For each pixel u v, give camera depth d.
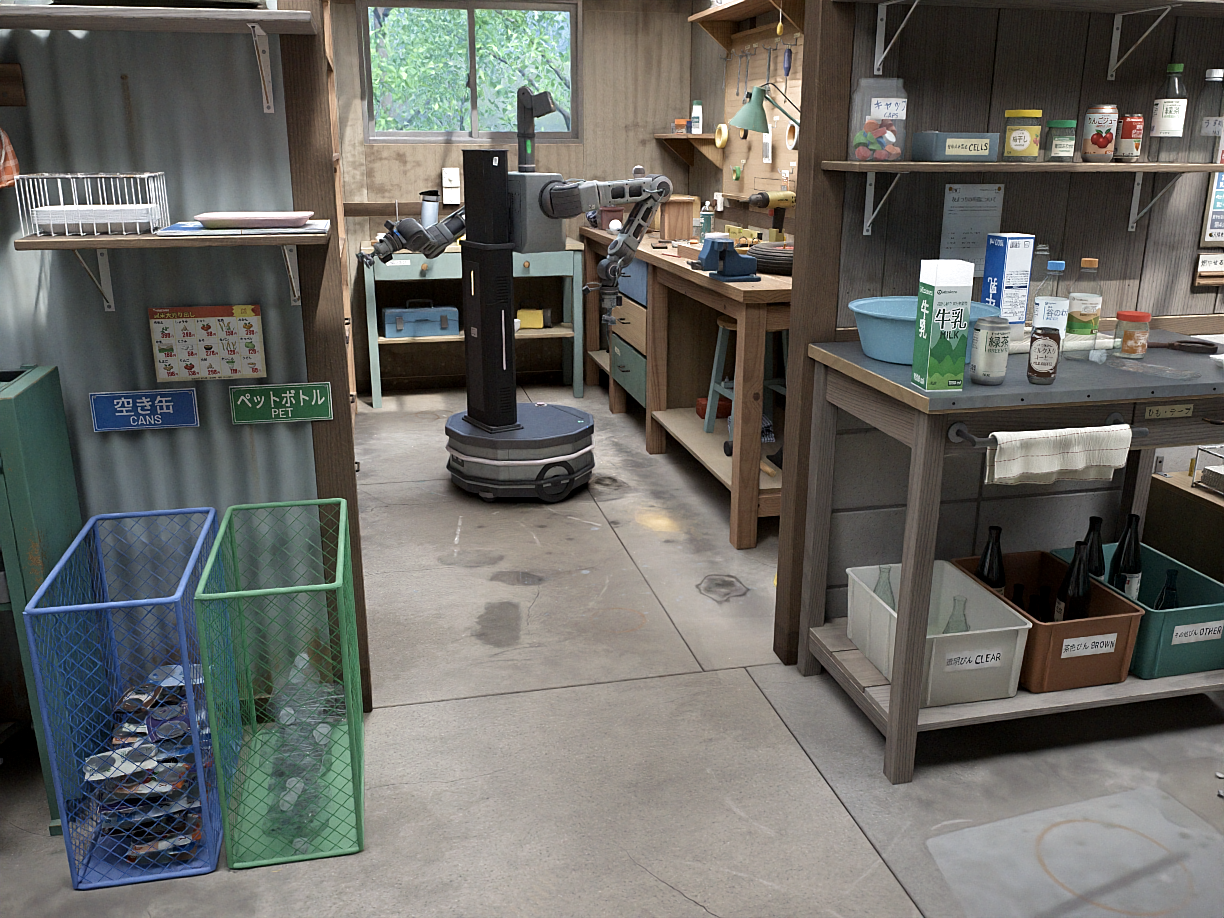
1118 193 2.459
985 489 2.605
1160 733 2.317
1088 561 2.586
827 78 2.219
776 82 4.198
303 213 1.948
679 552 3.344
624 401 5.044
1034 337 1.957
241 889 1.824
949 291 1.865
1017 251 2.260
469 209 3.654
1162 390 1.974
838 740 2.291
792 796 2.094
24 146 1.929
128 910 1.771
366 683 2.372
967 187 2.361
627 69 5.311
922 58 2.258
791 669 2.601
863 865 1.893
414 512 3.697
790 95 4.069
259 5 1.805
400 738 2.294
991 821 2.015
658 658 2.655
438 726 2.342
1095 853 1.923
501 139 5.269
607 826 2.000
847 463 2.495
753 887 1.836
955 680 2.158
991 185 2.373
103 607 1.683
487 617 2.882
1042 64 2.324
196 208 2.019
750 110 3.739
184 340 2.073
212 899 1.799
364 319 5.367
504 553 3.331
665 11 5.272
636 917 1.764
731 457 3.704
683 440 3.914
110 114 1.936
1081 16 2.312
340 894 1.814
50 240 1.747
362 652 2.349
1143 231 2.504
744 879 1.856
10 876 1.850
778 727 2.342
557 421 3.905
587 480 3.925
